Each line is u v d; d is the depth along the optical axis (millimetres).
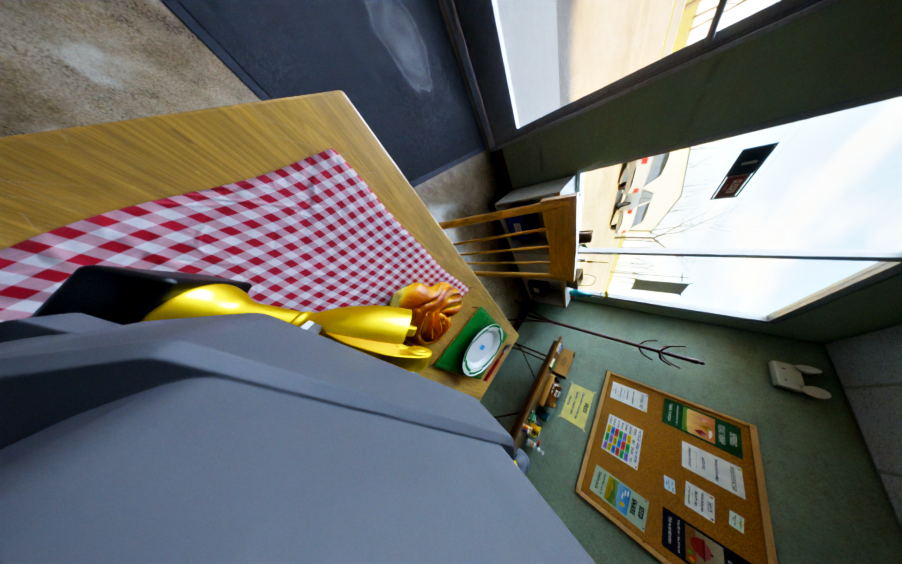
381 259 241
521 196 1310
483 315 474
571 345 2136
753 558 949
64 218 101
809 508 995
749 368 1471
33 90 354
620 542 1120
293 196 165
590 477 1346
